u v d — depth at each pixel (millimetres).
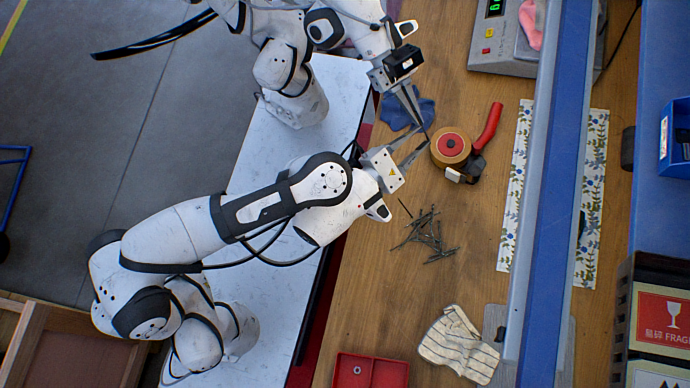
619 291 666
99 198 2493
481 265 1366
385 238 1422
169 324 1102
